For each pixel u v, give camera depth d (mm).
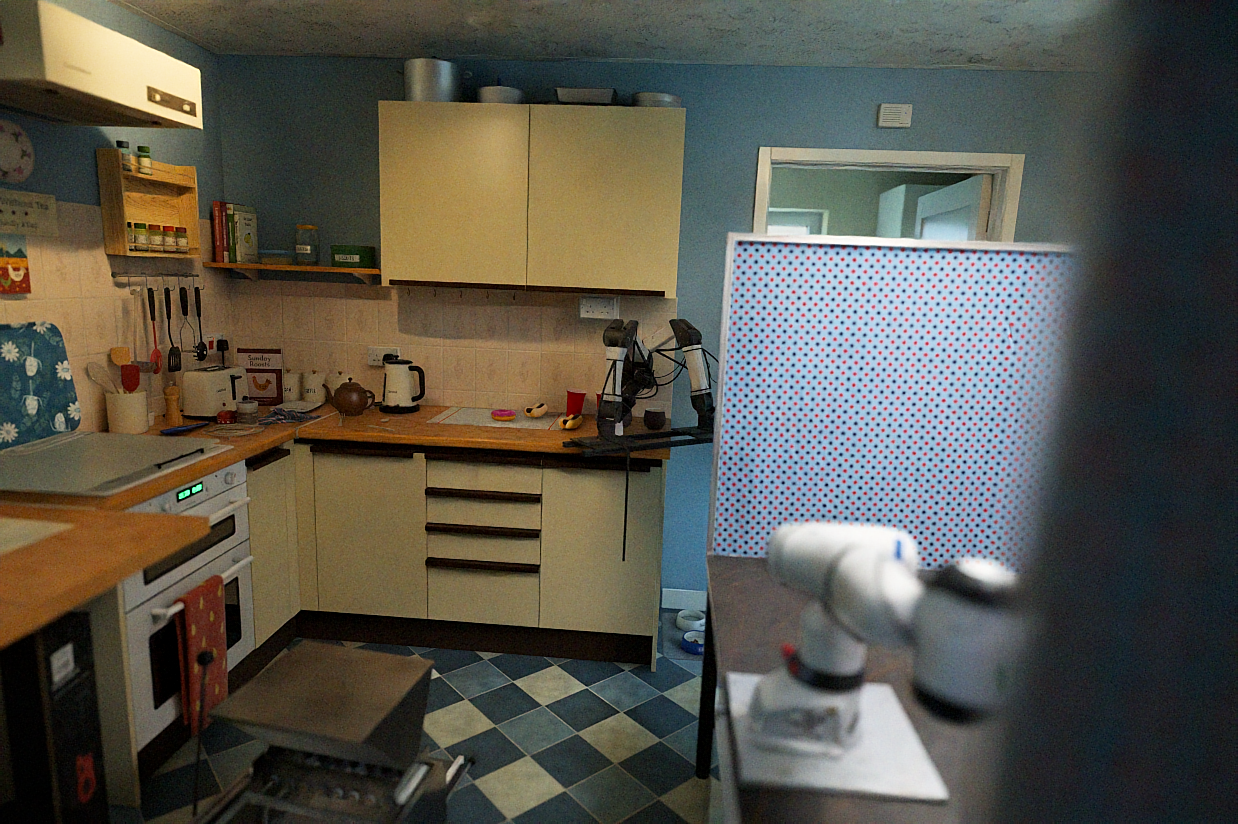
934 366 2068
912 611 985
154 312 2783
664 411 3044
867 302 2048
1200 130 240
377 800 1890
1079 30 2480
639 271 2904
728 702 1441
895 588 1002
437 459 2784
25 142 2257
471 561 2870
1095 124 256
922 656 966
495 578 2881
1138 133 243
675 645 3115
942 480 2119
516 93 2918
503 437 2799
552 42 2842
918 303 2042
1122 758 281
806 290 2056
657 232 2871
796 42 2724
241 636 2558
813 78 3012
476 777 2258
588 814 2122
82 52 1864
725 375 2092
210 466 2289
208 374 2844
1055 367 279
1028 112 2972
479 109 2840
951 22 2455
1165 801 283
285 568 2834
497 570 2847
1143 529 265
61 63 1803
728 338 2104
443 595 2912
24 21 1743
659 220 2862
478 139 2861
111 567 1492
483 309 3285
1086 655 275
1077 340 264
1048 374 280
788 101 3036
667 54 2934
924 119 3007
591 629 2888
